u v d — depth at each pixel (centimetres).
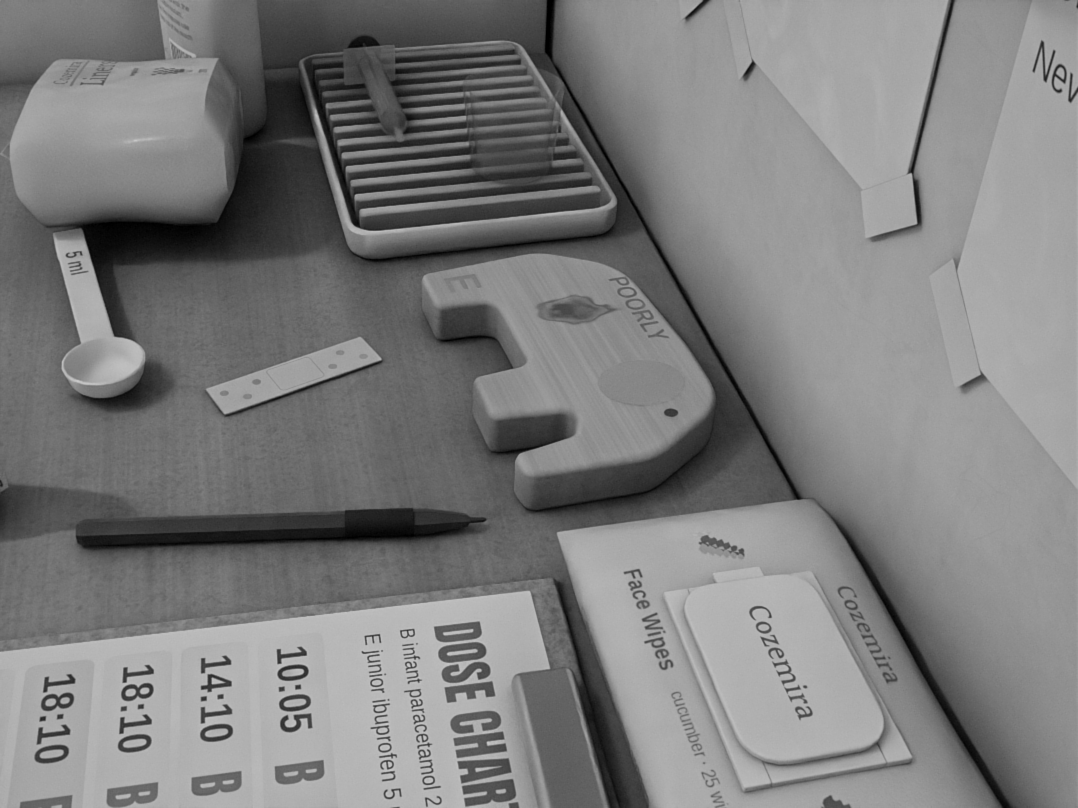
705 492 49.4
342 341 56.1
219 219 63.5
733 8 51.1
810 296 47.6
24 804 37.4
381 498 48.5
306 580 45.1
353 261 61.0
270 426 51.5
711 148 55.9
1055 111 31.9
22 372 53.6
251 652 42.0
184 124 57.0
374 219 61.0
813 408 48.5
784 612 40.6
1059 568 34.2
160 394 52.8
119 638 42.3
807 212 47.1
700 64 56.1
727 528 44.4
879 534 44.3
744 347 54.7
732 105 53.0
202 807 37.5
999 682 37.8
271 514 46.5
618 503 48.7
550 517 48.0
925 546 41.2
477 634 42.9
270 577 45.2
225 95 61.1
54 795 37.6
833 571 42.9
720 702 38.2
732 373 56.4
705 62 55.4
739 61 51.1
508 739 39.7
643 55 63.6
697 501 49.0
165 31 68.5
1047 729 35.6
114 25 74.1
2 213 63.2
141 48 75.2
